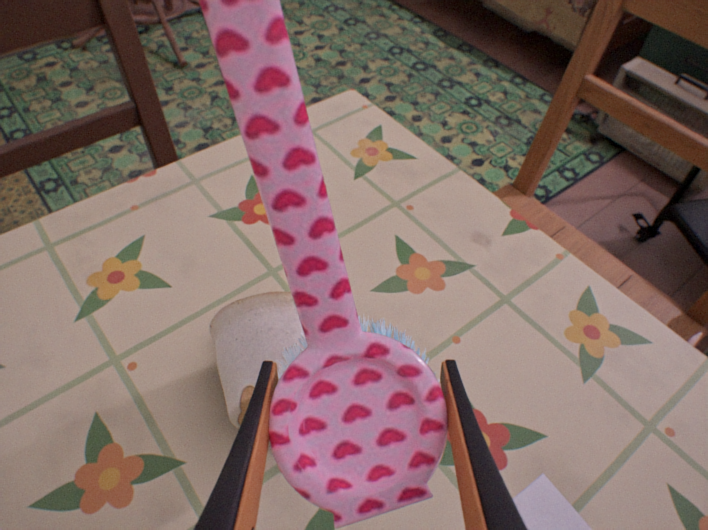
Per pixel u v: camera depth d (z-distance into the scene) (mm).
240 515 120
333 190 530
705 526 343
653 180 1723
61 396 379
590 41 789
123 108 703
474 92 1989
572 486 356
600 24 769
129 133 1737
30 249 463
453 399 155
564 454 370
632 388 406
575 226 1570
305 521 335
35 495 336
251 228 492
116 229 483
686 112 1618
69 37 2115
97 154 1663
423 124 1845
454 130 1832
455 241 494
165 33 1983
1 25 570
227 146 565
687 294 1426
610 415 391
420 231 500
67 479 343
